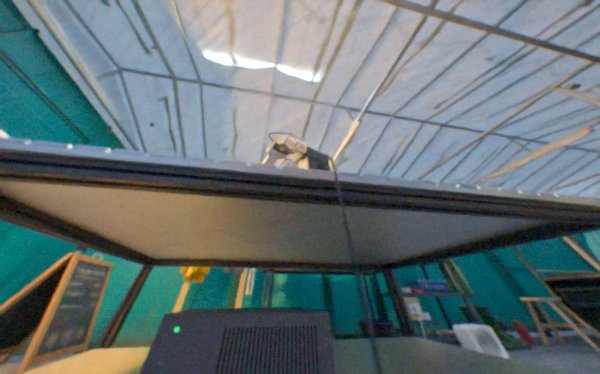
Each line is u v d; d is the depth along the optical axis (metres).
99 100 1.702
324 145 2.716
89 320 1.270
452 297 2.246
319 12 1.376
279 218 0.549
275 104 2.302
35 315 1.175
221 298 1.807
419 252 0.969
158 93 2.132
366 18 1.411
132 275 1.816
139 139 2.491
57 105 1.450
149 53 1.774
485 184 3.458
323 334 0.489
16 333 1.116
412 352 0.748
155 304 1.707
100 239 0.699
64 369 0.582
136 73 1.971
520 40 1.332
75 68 1.517
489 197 0.433
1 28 1.108
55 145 0.311
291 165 2.894
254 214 0.522
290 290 1.964
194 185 0.315
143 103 2.191
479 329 1.397
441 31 1.463
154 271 1.877
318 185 0.364
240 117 2.365
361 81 1.971
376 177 0.399
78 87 1.660
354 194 0.363
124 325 1.567
